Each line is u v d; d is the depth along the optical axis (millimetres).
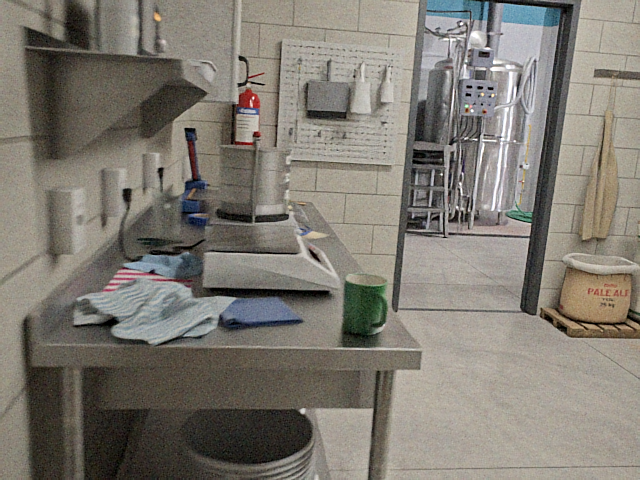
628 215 4147
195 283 1343
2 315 868
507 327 3920
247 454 1495
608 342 3761
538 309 4211
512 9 8942
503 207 7993
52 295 1038
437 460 2303
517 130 7856
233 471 1193
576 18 3809
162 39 1277
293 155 3742
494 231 7616
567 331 3828
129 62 1038
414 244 6445
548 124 4023
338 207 3878
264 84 3556
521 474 2246
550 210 4060
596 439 2543
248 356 1001
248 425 1483
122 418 1831
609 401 2919
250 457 1497
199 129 3668
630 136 4027
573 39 3835
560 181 4032
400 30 3694
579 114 3950
